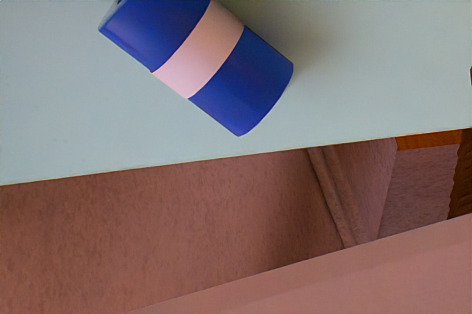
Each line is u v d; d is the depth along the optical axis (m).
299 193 1.131
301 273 0.097
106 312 0.793
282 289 0.095
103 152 0.470
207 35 0.399
